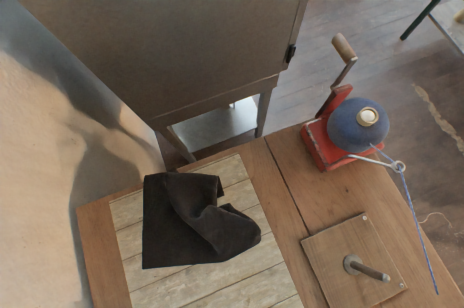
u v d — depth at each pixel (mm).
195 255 422
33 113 469
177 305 399
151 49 477
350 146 385
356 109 379
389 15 1698
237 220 410
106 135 759
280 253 423
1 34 467
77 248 446
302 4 526
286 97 1499
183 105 720
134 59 483
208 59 571
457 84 1516
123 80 526
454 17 1397
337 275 406
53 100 551
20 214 358
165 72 555
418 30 1654
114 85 530
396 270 408
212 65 598
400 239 431
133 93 580
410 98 1488
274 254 422
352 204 451
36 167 424
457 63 1566
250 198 454
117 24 400
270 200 455
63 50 695
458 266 1190
